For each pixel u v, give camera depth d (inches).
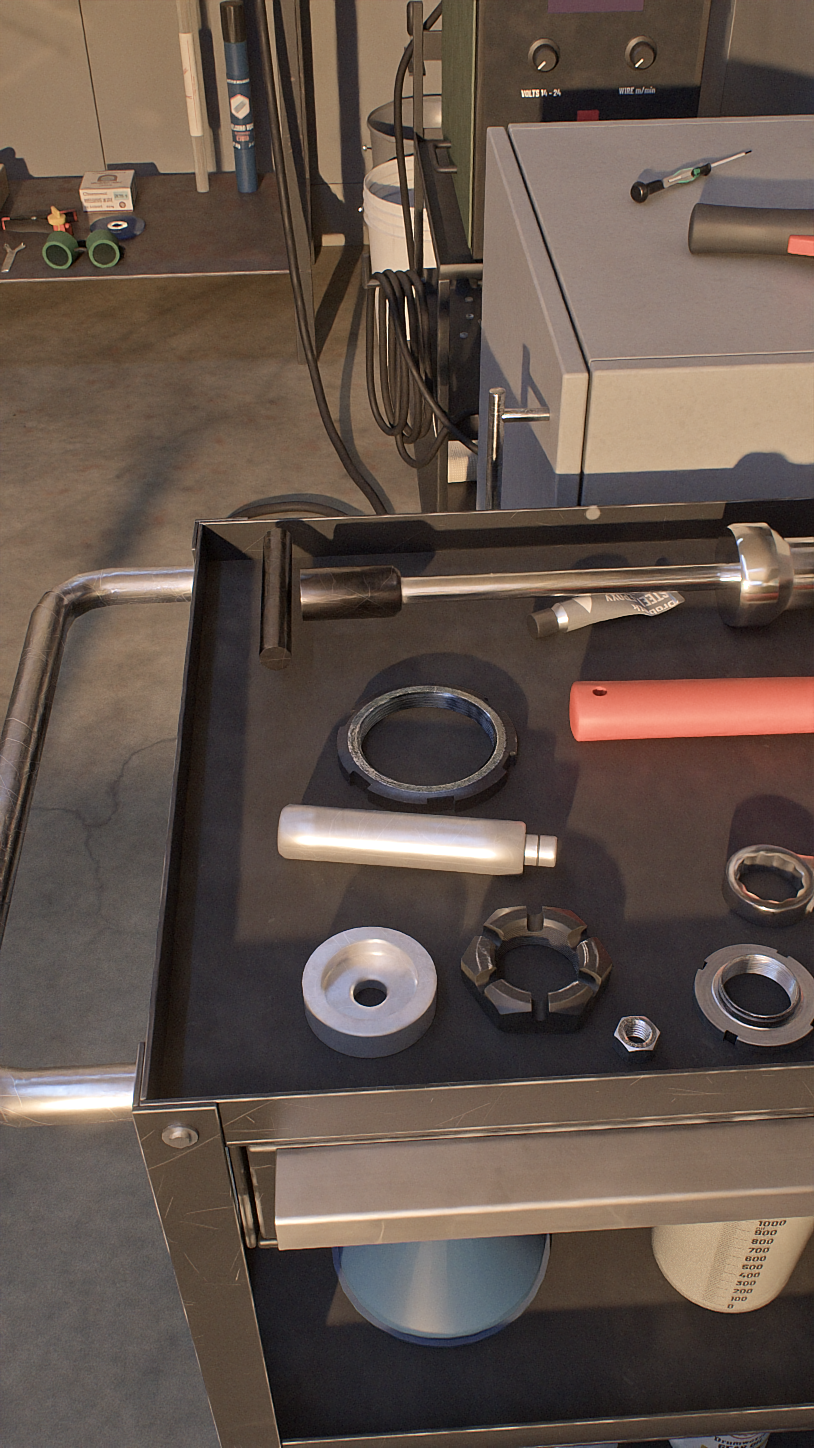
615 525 35.15
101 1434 49.18
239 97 113.06
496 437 38.18
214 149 123.13
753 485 37.89
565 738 29.90
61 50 116.82
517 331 43.94
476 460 87.32
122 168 123.75
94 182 115.04
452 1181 22.41
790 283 39.22
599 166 46.45
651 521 35.14
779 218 39.58
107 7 114.80
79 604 33.60
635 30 61.18
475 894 26.52
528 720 30.36
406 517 34.59
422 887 26.67
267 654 30.08
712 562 34.89
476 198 65.84
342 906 26.32
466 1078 23.39
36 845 71.16
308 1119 22.27
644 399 35.88
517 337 44.01
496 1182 22.39
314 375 100.32
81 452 101.29
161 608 86.63
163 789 74.23
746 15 76.52
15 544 92.21
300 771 29.18
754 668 31.66
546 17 60.59
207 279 124.30
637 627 32.87
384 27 117.18
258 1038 24.05
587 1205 22.15
